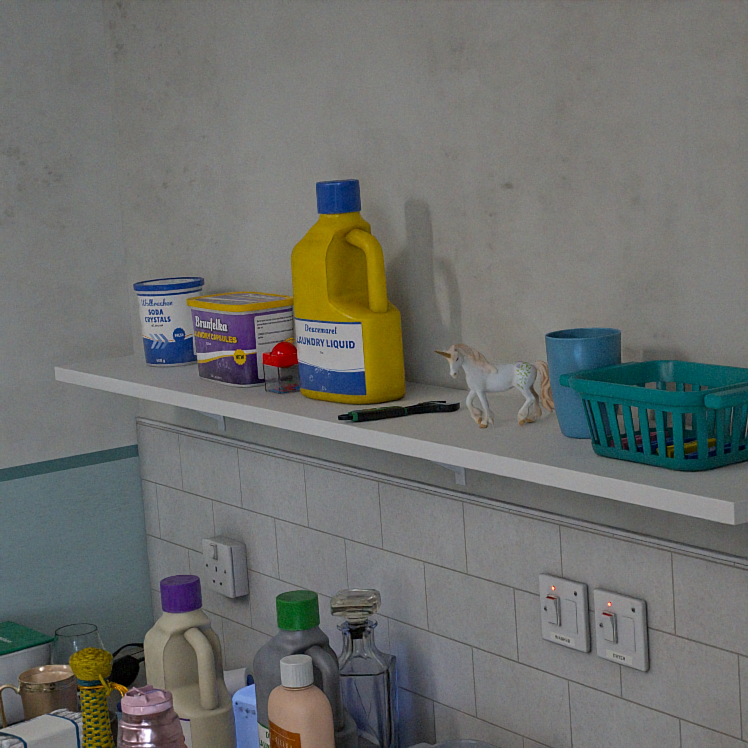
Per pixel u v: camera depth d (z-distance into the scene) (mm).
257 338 2561
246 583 2975
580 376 1952
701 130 1998
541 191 2237
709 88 1980
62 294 3140
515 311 2313
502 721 2446
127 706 2027
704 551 2073
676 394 1803
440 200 2411
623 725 2238
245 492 2942
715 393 1794
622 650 2203
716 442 1834
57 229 3124
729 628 2059
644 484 1796
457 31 2330
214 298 2665
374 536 2643
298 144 2680
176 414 3124
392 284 2531
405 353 2529
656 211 2075
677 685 2145
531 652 2371
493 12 2265
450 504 2474
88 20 3123
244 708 2654
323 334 2384
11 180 3070
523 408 2135
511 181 2283
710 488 1759
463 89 2337
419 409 2268
